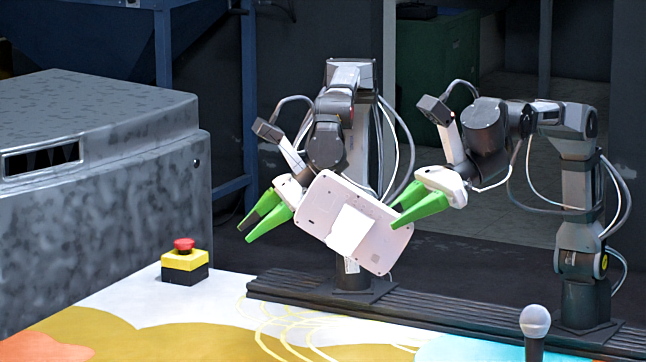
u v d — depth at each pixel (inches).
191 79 260.93
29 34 243.77
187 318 124.92
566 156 113.83
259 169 259.06
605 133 307.40
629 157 230.52
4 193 147.76
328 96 111.40
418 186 99.45
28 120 157.67
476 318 121.16
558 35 349.97
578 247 116.44
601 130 309.51
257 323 123.85
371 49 245.27
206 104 260.74
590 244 115.93
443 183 97.64
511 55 355.96
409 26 295.22
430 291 226.93
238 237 249.87
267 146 257.38
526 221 256.65
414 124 299.37
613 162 231.78
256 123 109.86
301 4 248.69
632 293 225.76
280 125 255.39
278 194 112.11
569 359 116.86
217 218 258.95
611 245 234.87
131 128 158.32
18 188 149.23
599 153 114.09
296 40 250.55
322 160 108.20
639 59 226.53
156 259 162.27
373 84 120.40
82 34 238.71
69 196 152.18
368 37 244.82
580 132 110.09
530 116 101.90
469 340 120.38
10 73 262.93
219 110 259.89
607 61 346.35
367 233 98.77
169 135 163.17
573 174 114.17
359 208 98.24
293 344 119.82
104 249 156.41
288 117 254.40
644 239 232.37
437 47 293.67
